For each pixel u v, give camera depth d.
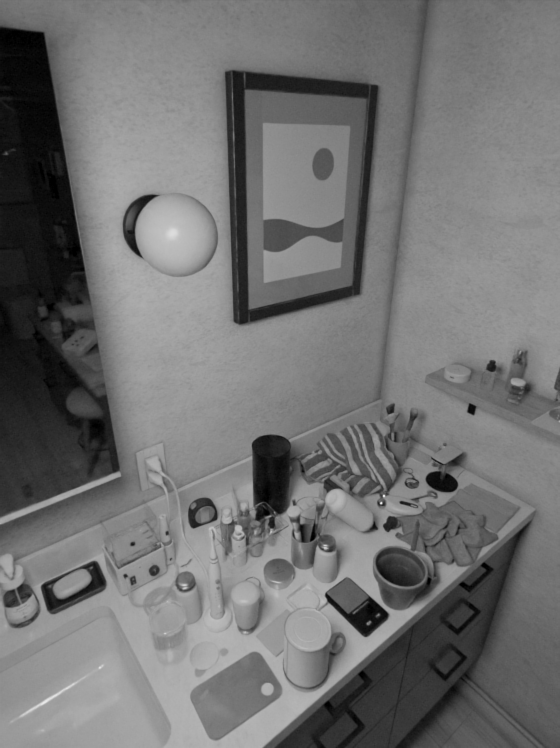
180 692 0.864
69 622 0.990
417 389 1.523
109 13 0.773
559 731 1.440
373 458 1.363
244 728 0.812
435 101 1.221
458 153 1.209
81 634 1.024
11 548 1.007
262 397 1.308
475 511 1.285
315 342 1.360
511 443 1.309
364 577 1.094
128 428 1.078
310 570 1.110
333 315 1.366
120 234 0.912
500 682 1.576
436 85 1.208
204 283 1.065
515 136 1.092
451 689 1.749
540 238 1.108
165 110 0.881
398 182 1.334
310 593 1.042
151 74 0.844
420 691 1.317
